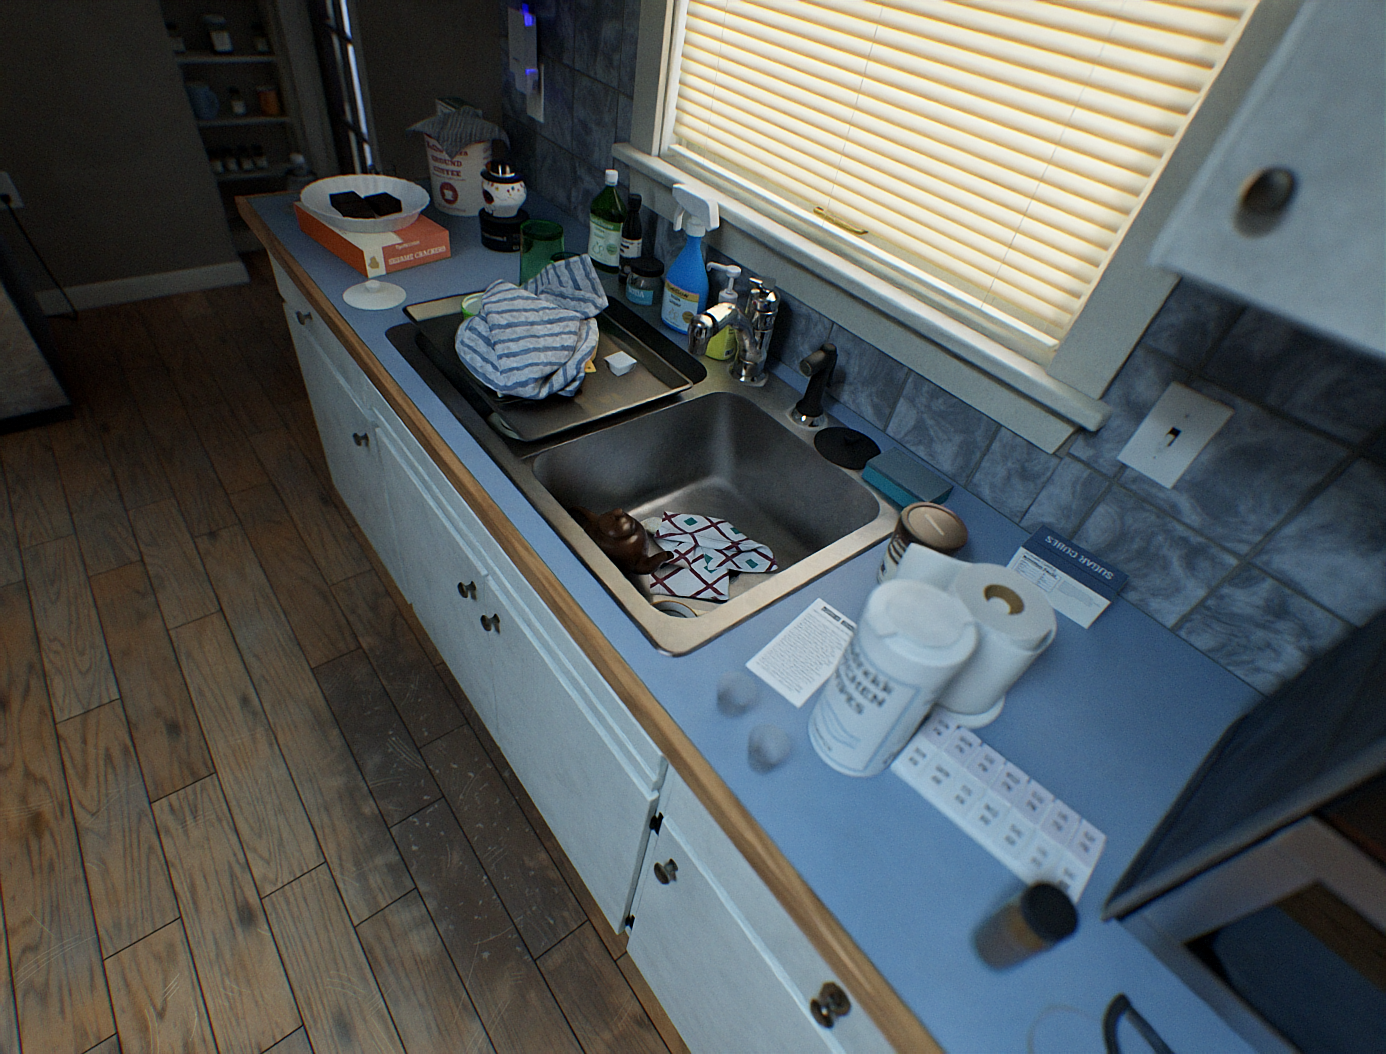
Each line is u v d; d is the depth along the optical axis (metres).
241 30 2.864
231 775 1.531
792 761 0.708
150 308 2.817
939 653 0.571
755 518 1.239
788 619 0.842
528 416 1.062
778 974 0.771
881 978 0.576
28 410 2.139
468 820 1.522
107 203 2.616
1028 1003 0.576
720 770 0.692
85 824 1.426
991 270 0.942
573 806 1.204
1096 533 0.932
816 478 1.111
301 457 2.291
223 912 1.344
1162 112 0.741
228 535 2.017
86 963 1.262
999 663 0.688
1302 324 0.473
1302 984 0.562
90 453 2.189
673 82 1.271
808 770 0.703
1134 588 0.919
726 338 1.220
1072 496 0.940
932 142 0.945
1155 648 0.880
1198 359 0.772
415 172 2.309
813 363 1.048
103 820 1.436
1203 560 0.841
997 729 0.765
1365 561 0.721
